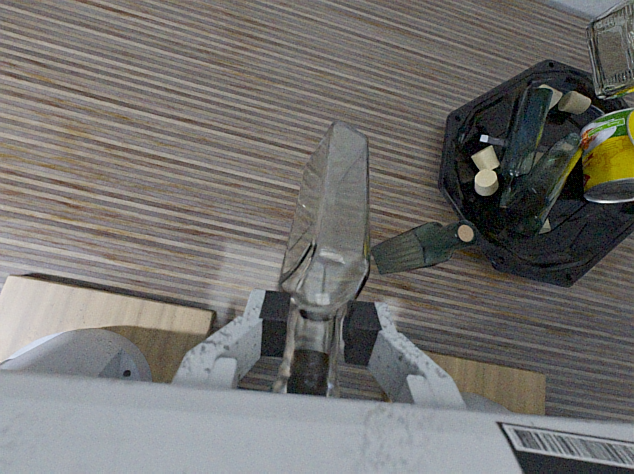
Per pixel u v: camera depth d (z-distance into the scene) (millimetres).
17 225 293
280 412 56
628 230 383
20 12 333
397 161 378
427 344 340
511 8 462
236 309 313
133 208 314
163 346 283
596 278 395
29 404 50
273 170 348
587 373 367
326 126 370
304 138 362
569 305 380
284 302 98
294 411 56
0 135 306
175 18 363
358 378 320
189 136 339
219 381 67
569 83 429
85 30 342
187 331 288
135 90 338
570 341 371
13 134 308
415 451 52
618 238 378
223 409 54
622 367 376
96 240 303
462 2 447
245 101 358
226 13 377
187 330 289
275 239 333
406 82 403
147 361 278
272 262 328
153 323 285
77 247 299
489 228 375
